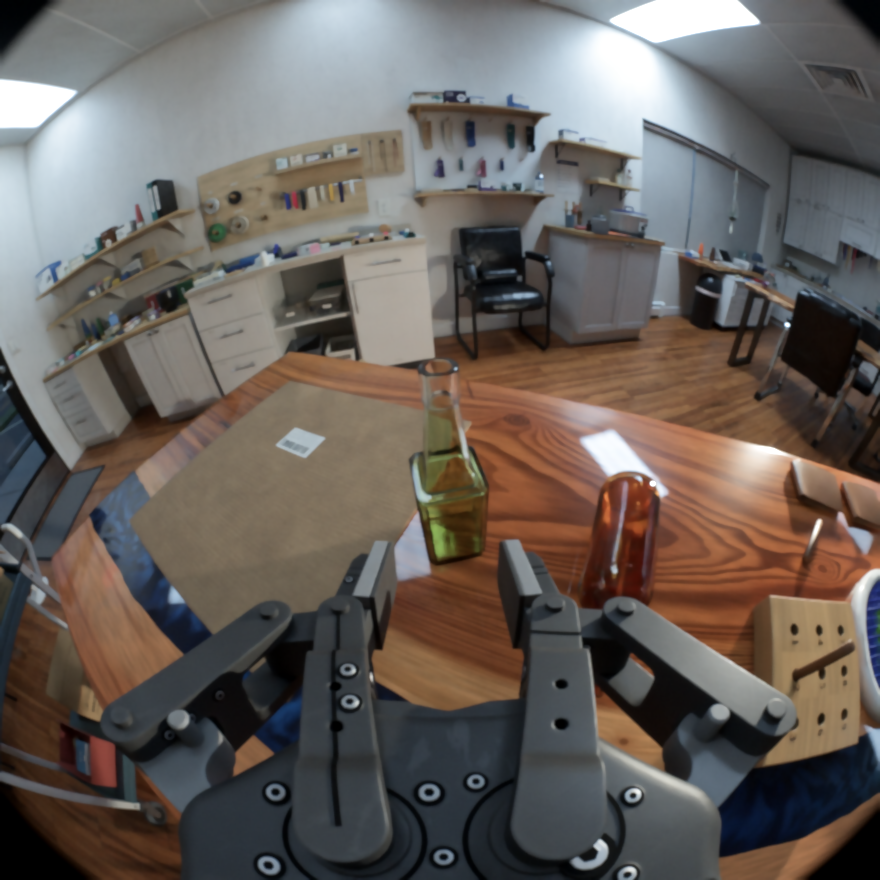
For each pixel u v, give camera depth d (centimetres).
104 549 31.1
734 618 21.9
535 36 121.9
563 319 247.9
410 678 23.3
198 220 160.2
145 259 150.1
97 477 148.7
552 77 147.6
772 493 33.1
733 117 158.7
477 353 223.5
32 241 88.2
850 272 182.1
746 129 166.2
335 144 158.3
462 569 32.2
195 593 28.2
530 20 111.1
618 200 221.9
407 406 56.4
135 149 104.2
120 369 194.7
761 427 151.7
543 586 9.0
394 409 55.2
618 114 169.6
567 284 228.5
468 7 101.6
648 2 60.5
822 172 142.8
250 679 6.0
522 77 147.0
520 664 23.7
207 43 73.5
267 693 5.7
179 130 112.4
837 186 130.9
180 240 163.0
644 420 49.4
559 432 48.5
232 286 153.1
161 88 82.4
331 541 35.0
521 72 144.1
